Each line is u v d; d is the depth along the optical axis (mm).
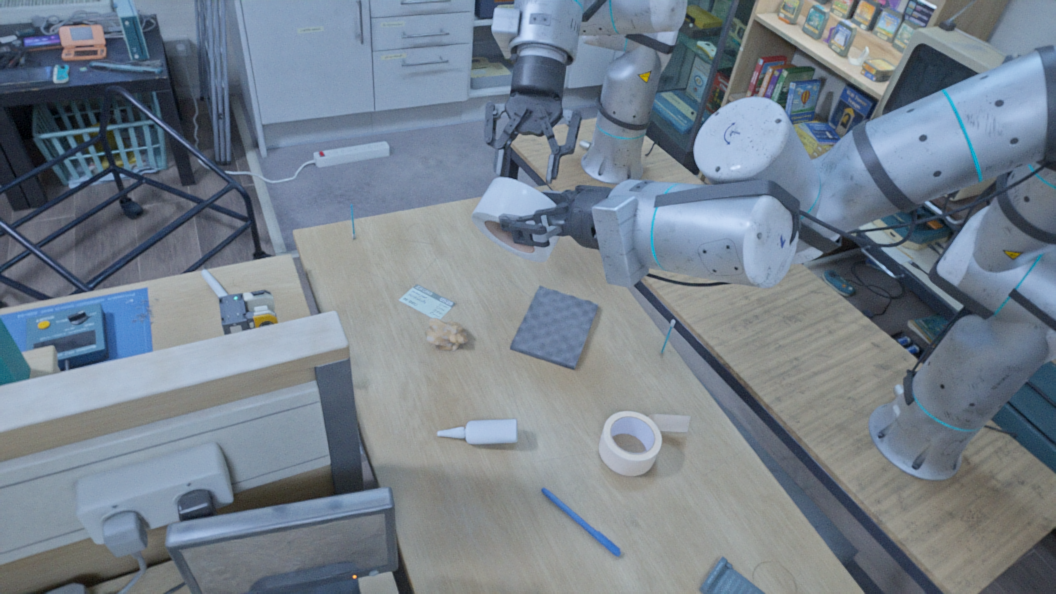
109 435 709
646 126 1612
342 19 2577
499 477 1021
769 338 1347
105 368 697
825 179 753
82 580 850
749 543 989
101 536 729
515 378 1163
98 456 707
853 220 746
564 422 1108
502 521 970
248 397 762
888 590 1747
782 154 674
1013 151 658
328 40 2608
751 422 2098
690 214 684
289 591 808
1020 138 648
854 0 2393
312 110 2769
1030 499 1135
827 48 2378
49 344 1022
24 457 679
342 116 2915
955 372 1029
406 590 1610
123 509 714
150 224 2438
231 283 1193
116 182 2358
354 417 851
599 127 1632
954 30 2001
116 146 2708
